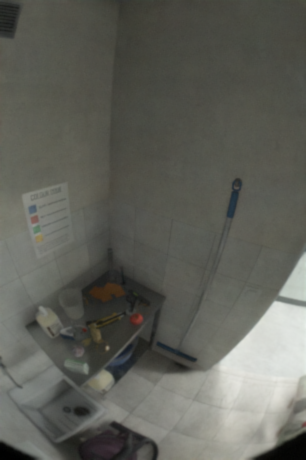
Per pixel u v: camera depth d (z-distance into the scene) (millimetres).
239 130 546
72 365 407
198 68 566
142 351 1028
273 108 459
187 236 753
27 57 434
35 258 635
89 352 534
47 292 699
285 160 475
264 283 578
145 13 602
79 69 628
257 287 599
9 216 523
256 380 661
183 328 897
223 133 581
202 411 504
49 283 708
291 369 602
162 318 979
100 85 746
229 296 684
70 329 618
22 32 374
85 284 928
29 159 560
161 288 914
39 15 388
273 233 538
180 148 687
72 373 411
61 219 729
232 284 667
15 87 442
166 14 555
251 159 544
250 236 593
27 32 389
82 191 807
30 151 556
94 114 765
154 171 777
